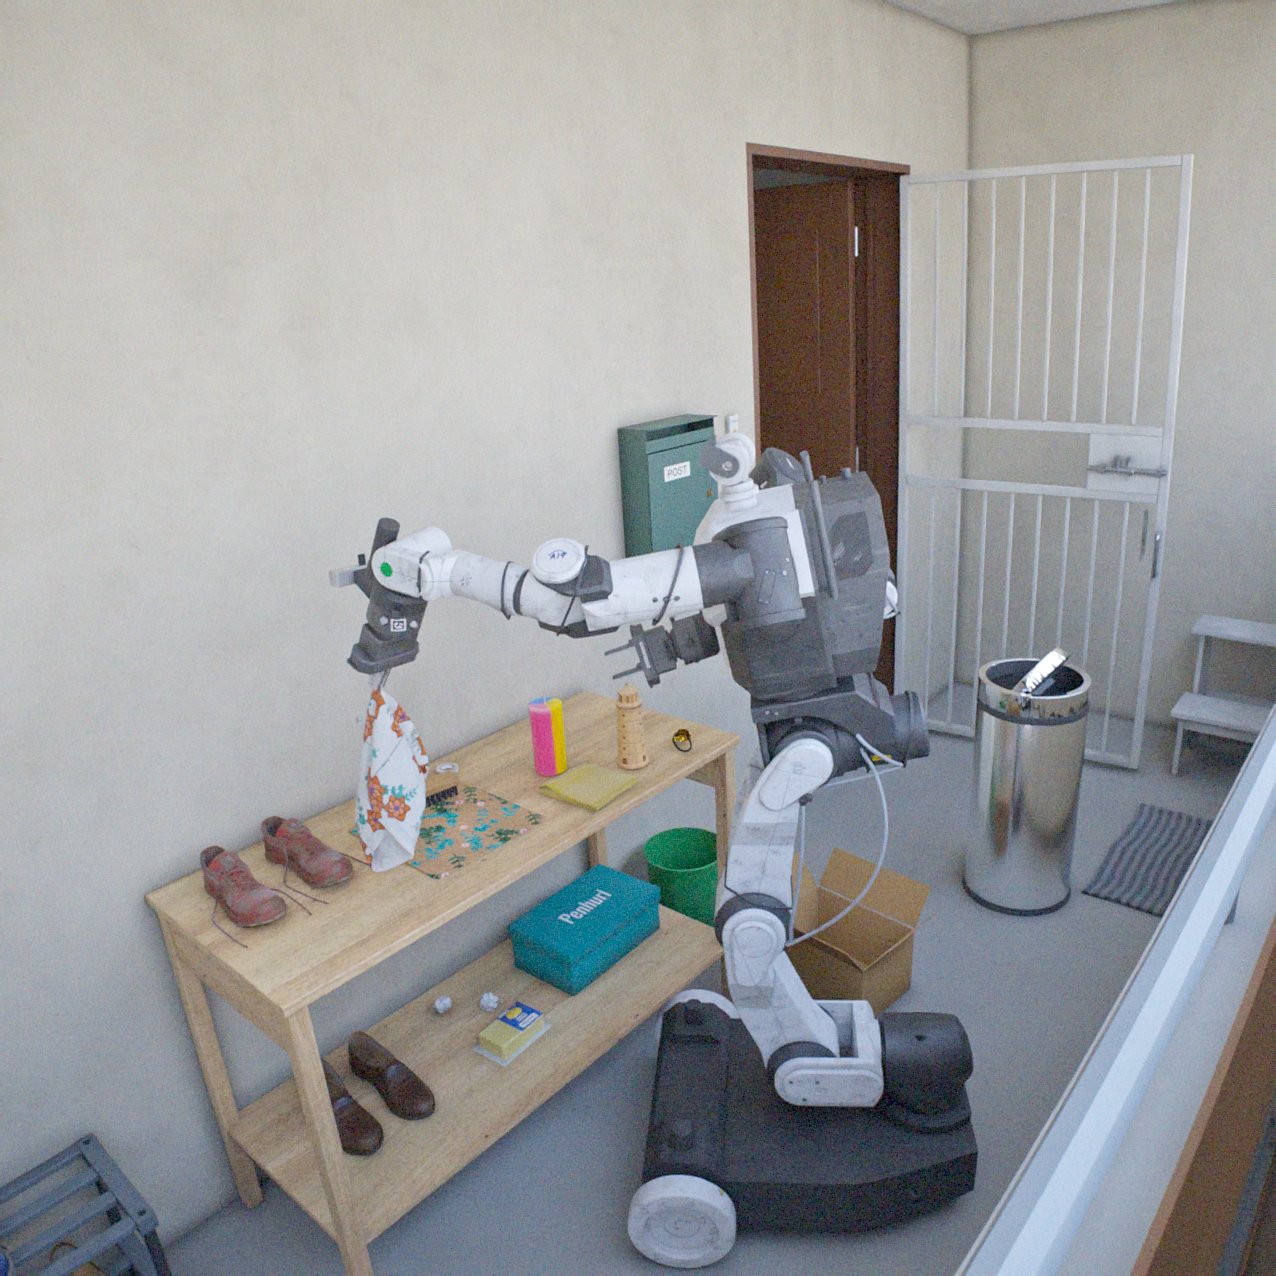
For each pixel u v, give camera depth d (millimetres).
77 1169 1705
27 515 1493
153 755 1715
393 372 1966
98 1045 1707
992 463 4020
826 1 2864
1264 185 3120
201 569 1730
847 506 1503
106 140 1480
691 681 2899
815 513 1472
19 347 1442
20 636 1513
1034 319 3747
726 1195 1775
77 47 1421
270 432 1788
